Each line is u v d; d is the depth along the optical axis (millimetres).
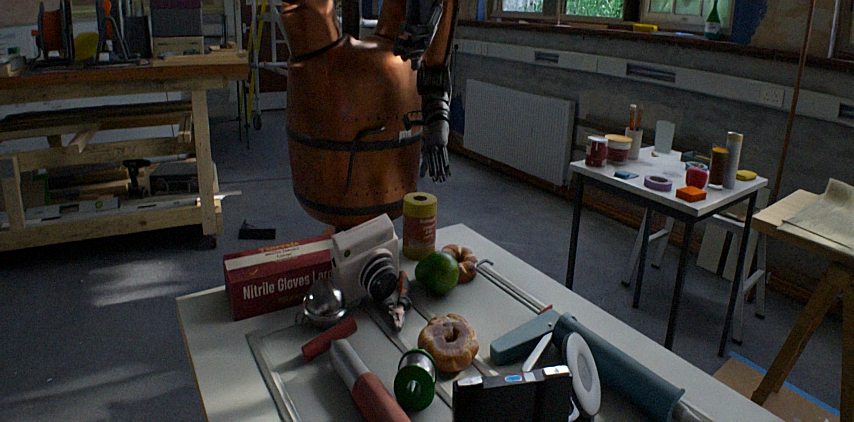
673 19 3458
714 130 3151
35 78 2324
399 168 1233
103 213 2724
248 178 4350
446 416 698
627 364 729
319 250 992
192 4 3098
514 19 4788
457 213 3847
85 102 4214
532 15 4590
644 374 707
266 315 901
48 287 2470
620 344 879
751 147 2957
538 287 1055
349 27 1266
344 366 723
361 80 1131
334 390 733
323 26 1127
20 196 2448
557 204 4171
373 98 1148
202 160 2894
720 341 2410
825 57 2495
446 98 1093
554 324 848
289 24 1117
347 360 727
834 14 2461
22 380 1809
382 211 1239
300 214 3650
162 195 3179
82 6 5429
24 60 2706
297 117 1194
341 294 868
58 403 1734
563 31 4104
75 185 3167
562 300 1011
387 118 1174
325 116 1142
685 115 3312
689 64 3241
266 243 3168
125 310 2356
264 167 4675
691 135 3293
